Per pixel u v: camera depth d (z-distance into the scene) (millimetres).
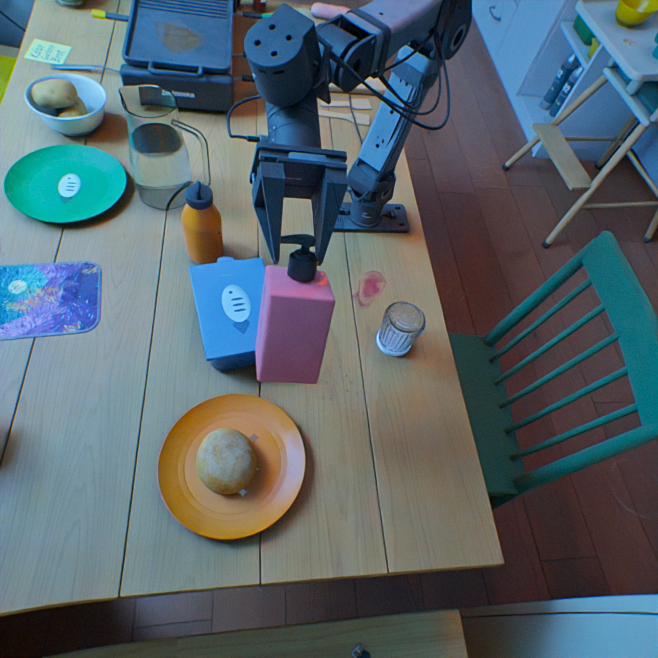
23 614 1199
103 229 902
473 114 2602
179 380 771
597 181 1928
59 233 882
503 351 1191
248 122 1125
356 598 1320
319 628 876
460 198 2237
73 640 1186
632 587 1451
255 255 926
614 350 1908
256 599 1283
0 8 1531
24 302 799
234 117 1126
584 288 982
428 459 766
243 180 1025
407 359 857
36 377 739
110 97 1095
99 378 753
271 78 490
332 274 931
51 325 785
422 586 1361
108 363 768
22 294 806
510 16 2679
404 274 959
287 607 1285
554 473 967
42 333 776
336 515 701
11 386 726
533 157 2484
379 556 682
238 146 1077
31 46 1138
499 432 1139
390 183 890
